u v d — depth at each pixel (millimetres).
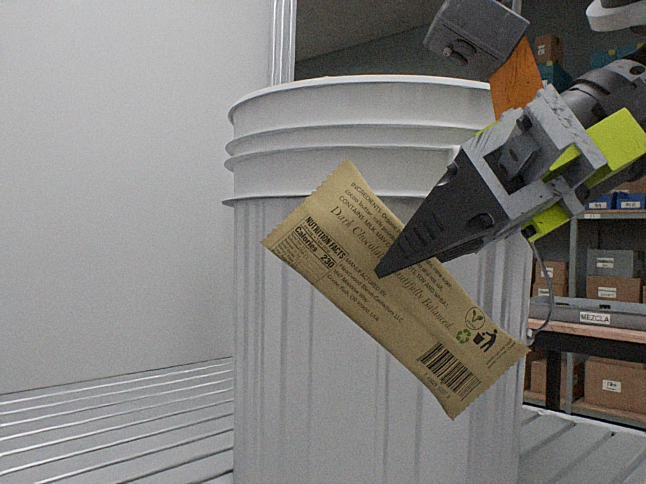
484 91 412
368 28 4946
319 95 413
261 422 451
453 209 249
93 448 604
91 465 557
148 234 960
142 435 648
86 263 880
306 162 419
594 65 3456
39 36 821
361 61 5306
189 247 1022
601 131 225
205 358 1055
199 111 1034
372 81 396
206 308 1053
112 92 907
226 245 1086
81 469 546
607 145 223
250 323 464
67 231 857
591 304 1706
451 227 251
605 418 3318
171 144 990
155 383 880
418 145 392
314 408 419
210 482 527
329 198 277
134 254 941
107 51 900
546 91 228
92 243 887
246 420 471
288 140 429
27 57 809
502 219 237
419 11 4560
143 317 956
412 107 400
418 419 407
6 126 790
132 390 844
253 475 460
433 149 400
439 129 403
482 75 302
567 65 4013
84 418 700
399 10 4554
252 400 462
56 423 678
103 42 894
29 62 812
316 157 415
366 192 277
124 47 921
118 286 921
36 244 824
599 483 557
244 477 474
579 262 3914
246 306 471
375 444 407
